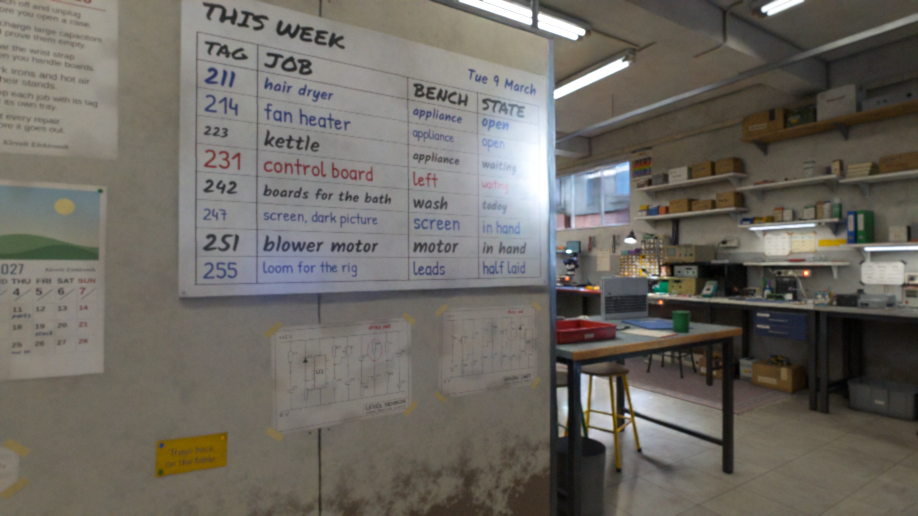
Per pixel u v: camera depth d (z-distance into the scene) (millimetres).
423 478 1467
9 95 973
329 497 1314
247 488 1205
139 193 1093
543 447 1722
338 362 1332
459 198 1534
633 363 4912
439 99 1500
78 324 1030
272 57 1239
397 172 1421
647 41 3448
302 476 1277
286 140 1255
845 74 3676
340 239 1328
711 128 4634
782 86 3706
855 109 3413
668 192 5095
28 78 989
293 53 1267
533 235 1694
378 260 1386
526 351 1685
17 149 979
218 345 1175
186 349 1139
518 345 1667
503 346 1632
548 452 1734
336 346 1330
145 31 1101
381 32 1413
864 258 3571
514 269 1647
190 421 1141
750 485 2207
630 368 4681
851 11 3001
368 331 1380
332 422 1321
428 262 1472
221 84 1175
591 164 6094
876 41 3409
